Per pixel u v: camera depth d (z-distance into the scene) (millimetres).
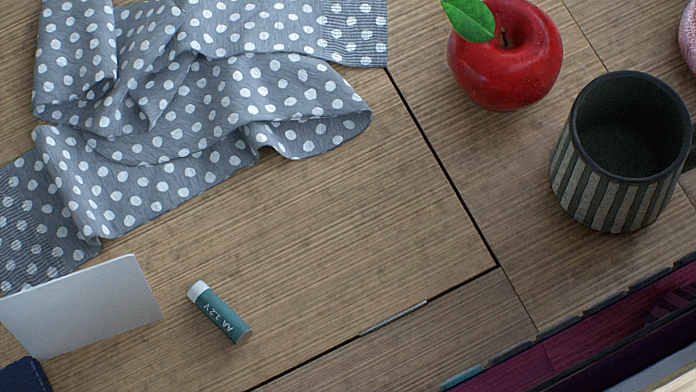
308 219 889
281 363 855
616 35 932
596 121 886
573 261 873
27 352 862
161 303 871
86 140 910
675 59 924
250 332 855
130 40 924
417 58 929
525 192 892
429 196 893
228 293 872
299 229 887
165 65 912
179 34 914
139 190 898
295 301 869
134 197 896
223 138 904
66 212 893
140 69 904
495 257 878
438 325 861
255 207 893
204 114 910
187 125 911
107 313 820
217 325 856
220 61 916
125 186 899
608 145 891
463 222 885
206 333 863
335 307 867
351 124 909
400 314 863
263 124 896
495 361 727
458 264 875
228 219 891
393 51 932
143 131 906
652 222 881
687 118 811
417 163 901
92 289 773
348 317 864
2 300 737
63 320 802
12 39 945
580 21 937
